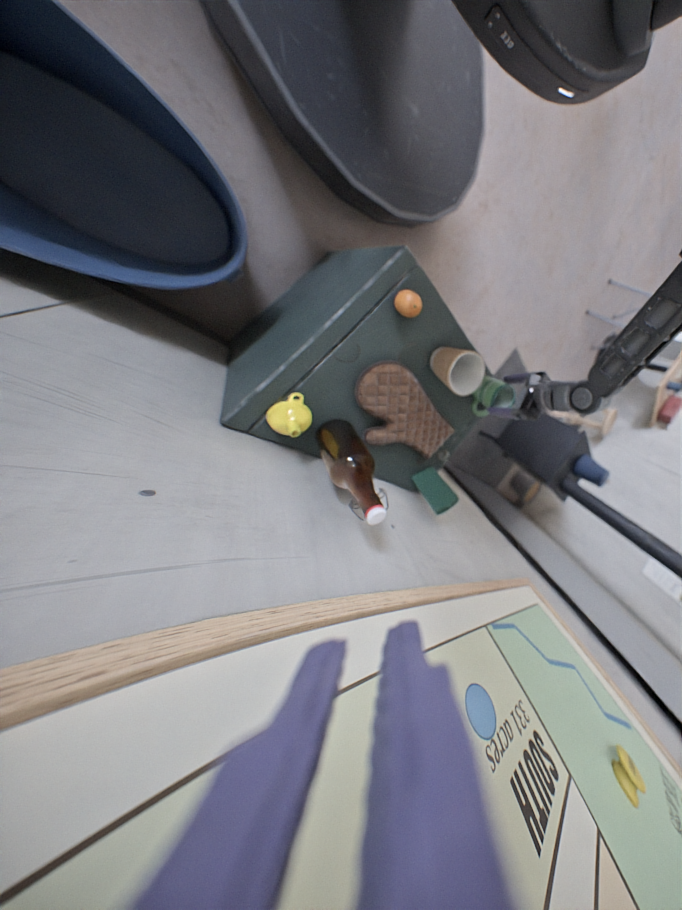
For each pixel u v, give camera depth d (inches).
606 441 103.67
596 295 81.68
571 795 10.90
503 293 55.09
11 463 8.63
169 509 9.64
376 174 25.88
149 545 8.44
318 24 21.27
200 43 24.13
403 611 11.80
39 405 10.59
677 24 58.37
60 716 5.41
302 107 21.79
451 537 25.20
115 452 10.40
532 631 19.25
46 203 22.58
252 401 15.69
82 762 5.21
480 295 51.23
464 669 11.59
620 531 50.04
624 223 75.32
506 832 8.33
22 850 4.68
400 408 21.61
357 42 22.65
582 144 53.38
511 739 10.63
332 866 5.86
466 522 33.46
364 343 18.47
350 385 19.03
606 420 90.79
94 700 5.64
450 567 19.76
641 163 69.02
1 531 7.36
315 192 30.33
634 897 10.19
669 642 69.56
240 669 6.88
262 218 28.60
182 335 23.42
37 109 21.63
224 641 6.86
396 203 27.86
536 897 7.94
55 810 4.91
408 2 23.91
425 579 16.11
